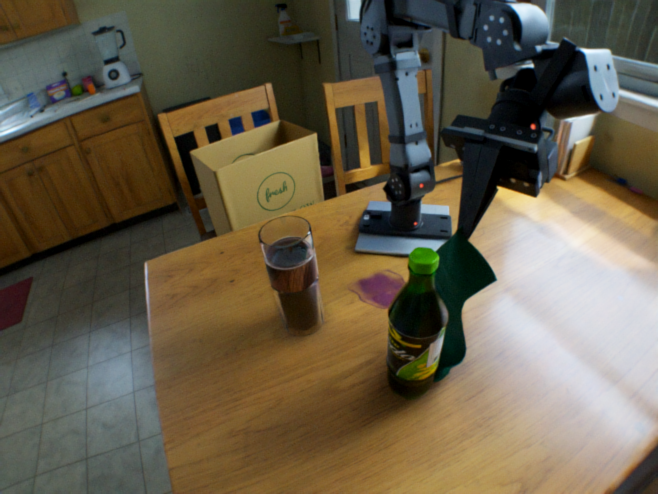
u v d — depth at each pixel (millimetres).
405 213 680
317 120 2808
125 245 2141
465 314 545
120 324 1596
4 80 1821
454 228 724
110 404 1246
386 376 474
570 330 491
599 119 844
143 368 1386
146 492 974
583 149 819
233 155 1113
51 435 1124
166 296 641
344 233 746
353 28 1839
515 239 677
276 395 466
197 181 2539
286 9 2446
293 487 366
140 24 2072
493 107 369
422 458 379
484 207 368
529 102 334
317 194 1134
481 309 549
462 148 363
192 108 1128
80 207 2010
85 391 1294
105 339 1524
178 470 385
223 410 452
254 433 424
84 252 2130
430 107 1283
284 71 2716
